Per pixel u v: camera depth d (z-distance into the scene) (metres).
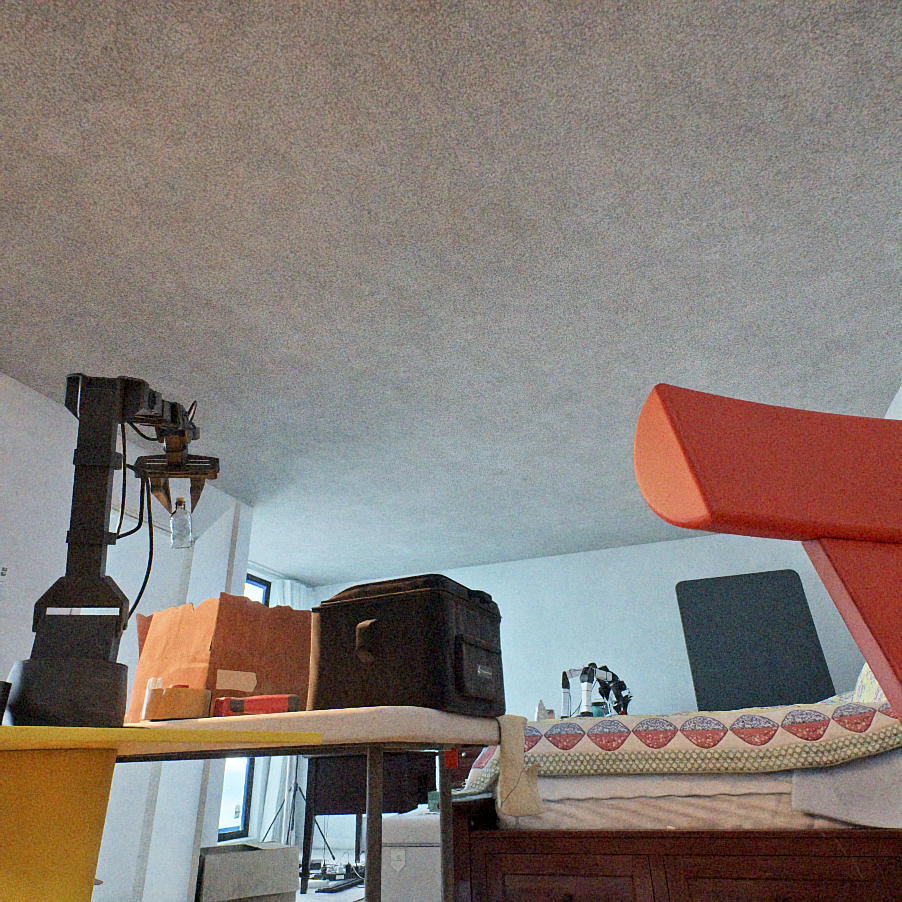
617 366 3.257
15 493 3.087
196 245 2.418
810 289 2.761
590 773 2.345
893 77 1.899
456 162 2.120
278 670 1.481
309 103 1.915
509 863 2.270
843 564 0.204
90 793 0.704
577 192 2.248
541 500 4.906
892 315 2.945
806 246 2.525
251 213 2.287
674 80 1.886
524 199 2.269
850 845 1.973
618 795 2.311
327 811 3.967
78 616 0.795
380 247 2.457
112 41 1.736
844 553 0.208
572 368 3.261
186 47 1.756
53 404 3.375
